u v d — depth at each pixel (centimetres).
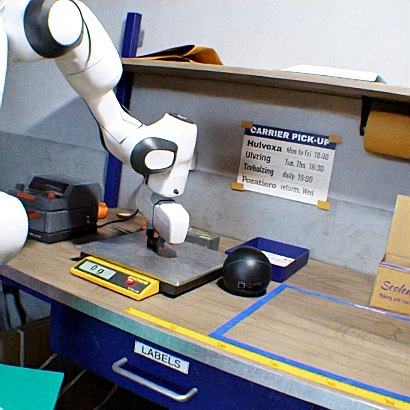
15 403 77.6
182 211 111.7
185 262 113.3
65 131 191.8
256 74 118.8
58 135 193.8
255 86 152.0
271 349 84.4
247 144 154.7
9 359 130.0
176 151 104.9
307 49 142.9
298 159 147.3
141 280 101.2
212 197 163.0
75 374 148.2
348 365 81.4
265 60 149.6
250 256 107.5
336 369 79.5
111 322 91.5
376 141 123.2
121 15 173.9
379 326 101.0
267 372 76.9
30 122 201.3
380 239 138.1
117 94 172.2
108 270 104.7
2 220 61.9
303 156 146.4
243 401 80.8
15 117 205.8
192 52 132.0
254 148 153.7
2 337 128.5
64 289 97.3
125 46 168.7
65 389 126.8
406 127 118.9
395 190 134.8
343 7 136.2
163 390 83.1
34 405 78.3
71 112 189.4
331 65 140.0
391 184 135.2
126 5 172.5
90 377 135.6
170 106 167.4
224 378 82.1
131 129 103.5
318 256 147.6
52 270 106.5
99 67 83.5
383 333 97.3
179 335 85.0
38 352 140.6
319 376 76.3
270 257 142.1
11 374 86.2
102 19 178.3
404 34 128.9
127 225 157.3
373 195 138.0
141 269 103.9
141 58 137.3
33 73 198.3
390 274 110.5
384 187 136.3
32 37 66.4
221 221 162.2
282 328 94.2
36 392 82.3
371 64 134.4
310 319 100.6
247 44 151.9
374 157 136.8
